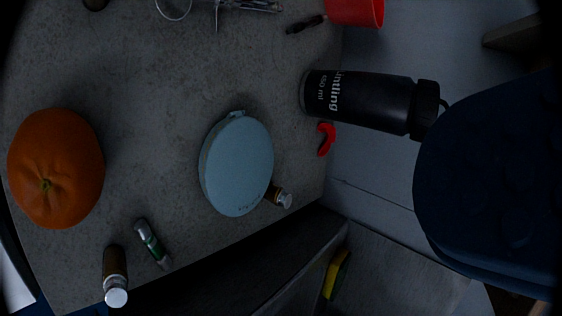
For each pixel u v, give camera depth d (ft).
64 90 0.210
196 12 0.405
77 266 0.282
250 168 0.582
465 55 0.611
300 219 1.183
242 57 0.571
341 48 1.110
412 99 0.522
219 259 0.751
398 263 1.019
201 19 0.423
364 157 1.158
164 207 0.483
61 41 0.176
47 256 0.213
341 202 1.323
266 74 0.675
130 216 0.401
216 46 0.487
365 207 1.190
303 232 1.050
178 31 0.386
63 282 0.247
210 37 0.463
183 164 0.507
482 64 0.550
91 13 0.209
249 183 0.596
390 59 0.933
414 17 0.768
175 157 0.481
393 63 0.925
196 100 0.490
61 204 0.171
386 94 0.574
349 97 0.679
